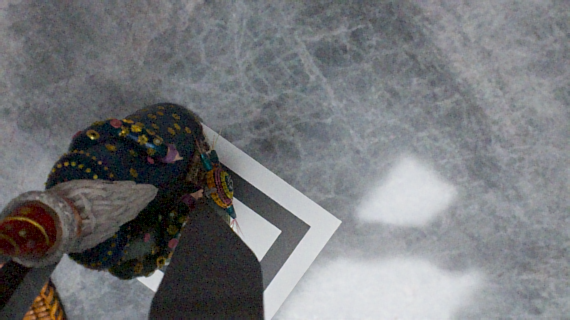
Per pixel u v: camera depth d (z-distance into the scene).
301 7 0.184
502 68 0.179
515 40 0.178
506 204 0.183
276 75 0.186
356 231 0.188
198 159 0.172
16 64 0.194
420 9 0.180
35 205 0.098
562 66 0.178
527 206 0.182
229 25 0.186
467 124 0.182
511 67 0.179
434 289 0.187
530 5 0.177
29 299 0.121
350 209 0.187
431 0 0.180
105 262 0.116
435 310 0.188
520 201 0.182
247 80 0.187
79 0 0.190
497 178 0.182
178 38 0.188
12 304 0.114
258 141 0.189
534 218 0.182
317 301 0.191
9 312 0.113
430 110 0.182
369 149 0.185
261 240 0.191
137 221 0.122
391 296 0.189
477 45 0.179
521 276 0.184
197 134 0.179
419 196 0.185
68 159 0.116
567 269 0.182
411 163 0.184
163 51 0.189
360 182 0.186
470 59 0.180
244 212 0.191
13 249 0.090
